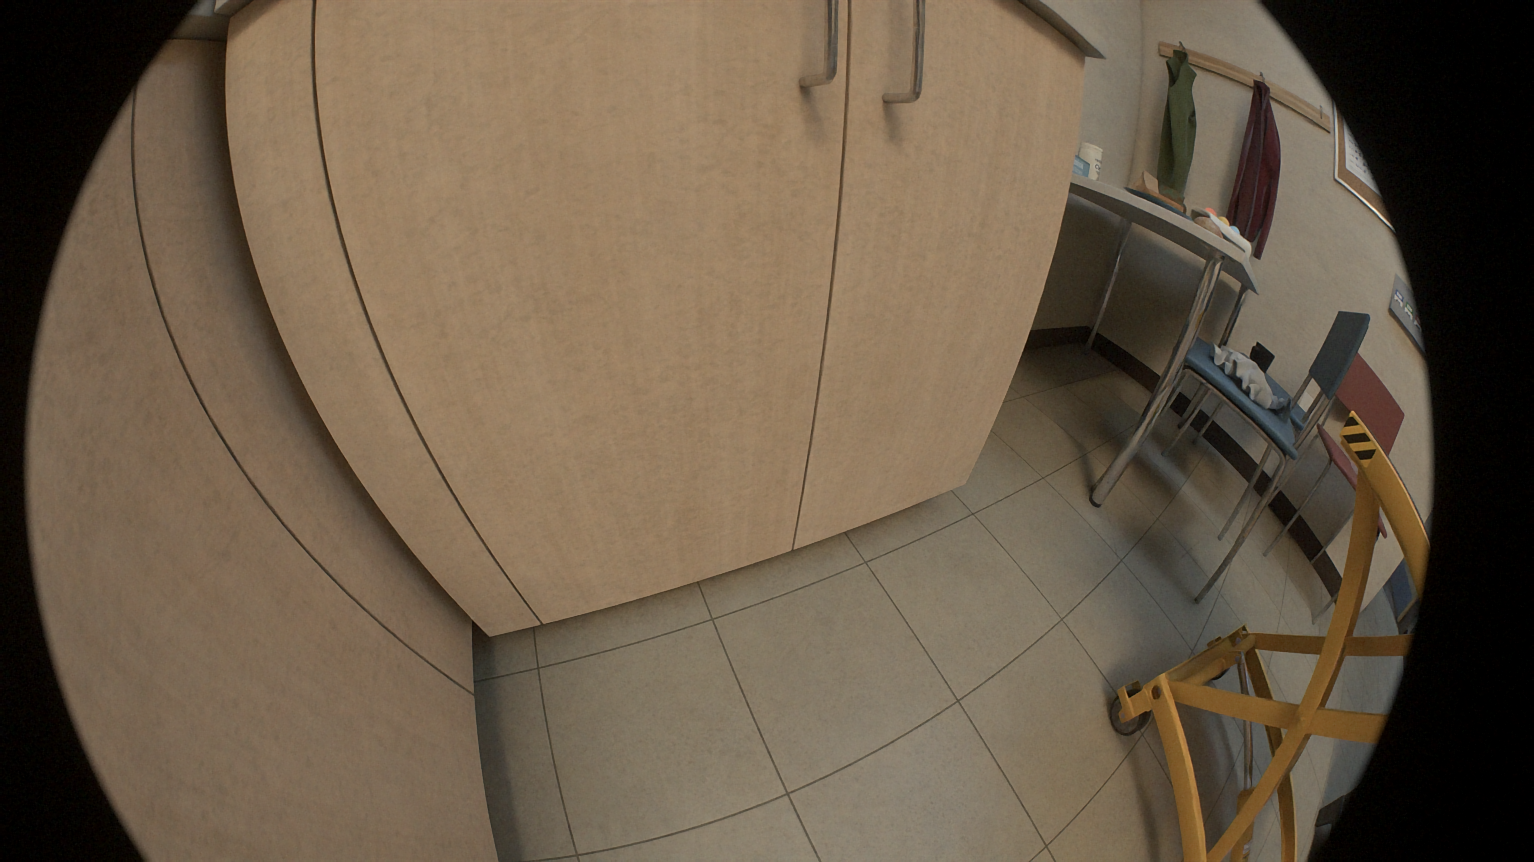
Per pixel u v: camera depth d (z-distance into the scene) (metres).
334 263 0.191
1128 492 0.852
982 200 0.349
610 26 0.168
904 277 0.388
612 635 0.642
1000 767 0.443
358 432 0.277
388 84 0.132
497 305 0.272
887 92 0.250
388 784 0.212
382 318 0.235
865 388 0.473
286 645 0.171
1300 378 0.505
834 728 0.526
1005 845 0.348
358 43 0.097
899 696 0.554
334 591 0.252
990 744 0.474
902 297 0.404
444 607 0.465
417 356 0.266
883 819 0.417
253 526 0.168
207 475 0.127
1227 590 0.557
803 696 0.566
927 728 0.510
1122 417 1.133
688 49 0.195
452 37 0.131
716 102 0.229
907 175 0.310
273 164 0.117
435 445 0.320
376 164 0.166
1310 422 0.243
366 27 0.092
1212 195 0.652
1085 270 1.297
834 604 0.684
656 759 0.495
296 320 0.196
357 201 0.174
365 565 0.314
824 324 0.394
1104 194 0.527
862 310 0.398
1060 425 1.078
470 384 0.301
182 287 0.089
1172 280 1.027
